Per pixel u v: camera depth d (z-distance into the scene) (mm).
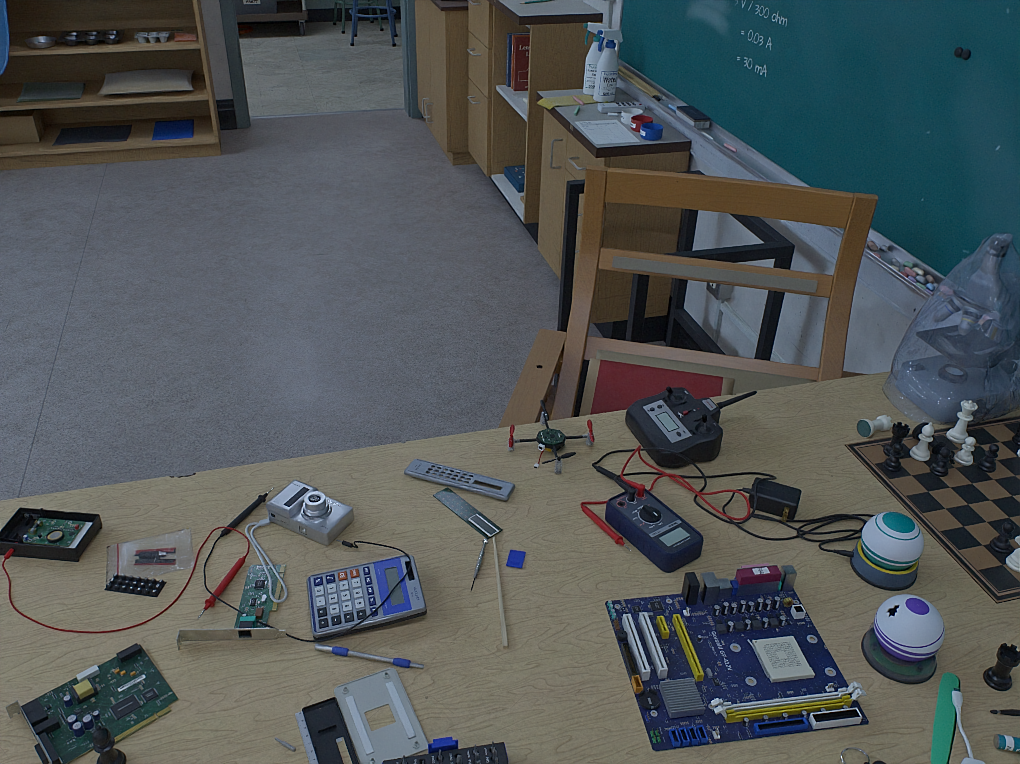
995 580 1152
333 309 3214
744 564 1170
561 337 1935
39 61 4435
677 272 1880
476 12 3868
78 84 4370
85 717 937
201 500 1251
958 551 1196
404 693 990
